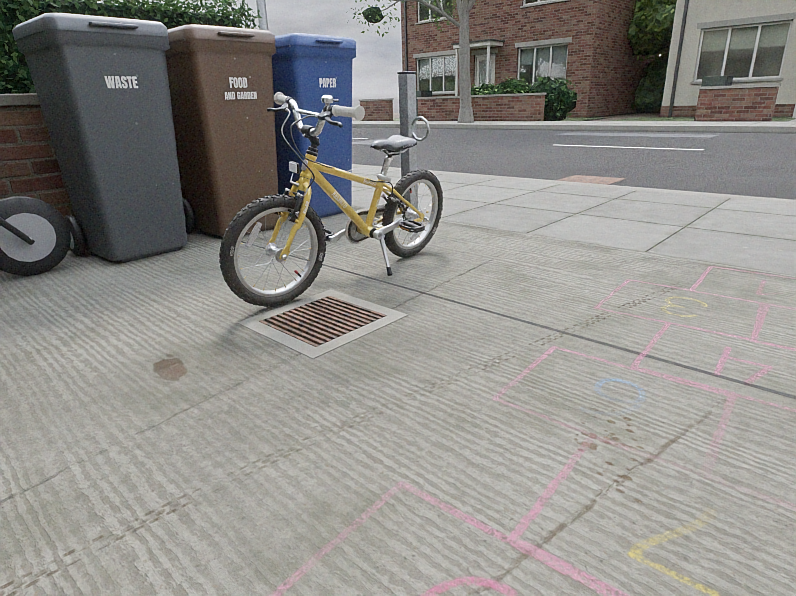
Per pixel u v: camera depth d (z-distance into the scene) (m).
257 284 2.048
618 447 1.036
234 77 2.517
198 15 3.286
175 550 0.829
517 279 2.009
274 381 1.326
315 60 2.825
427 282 2.008
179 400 1.253
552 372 1.325
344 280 2.062
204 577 0.779
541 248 2.408
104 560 0.815
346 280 2.061
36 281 2.172
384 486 0.952
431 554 0.806
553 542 0.821
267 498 0.932
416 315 1.704
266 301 1.769
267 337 1.578
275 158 2.814
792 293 1.784
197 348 1.521
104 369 1.415
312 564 0.795
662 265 2.117
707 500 0.895
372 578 0.769
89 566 0.805
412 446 1.059
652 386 1.247
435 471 0.986
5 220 2.120
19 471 1.023
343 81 3.010
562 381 1.282
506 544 0.820
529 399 1.210
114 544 0.844
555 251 2.354
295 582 0.766
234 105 2.557
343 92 3.032
